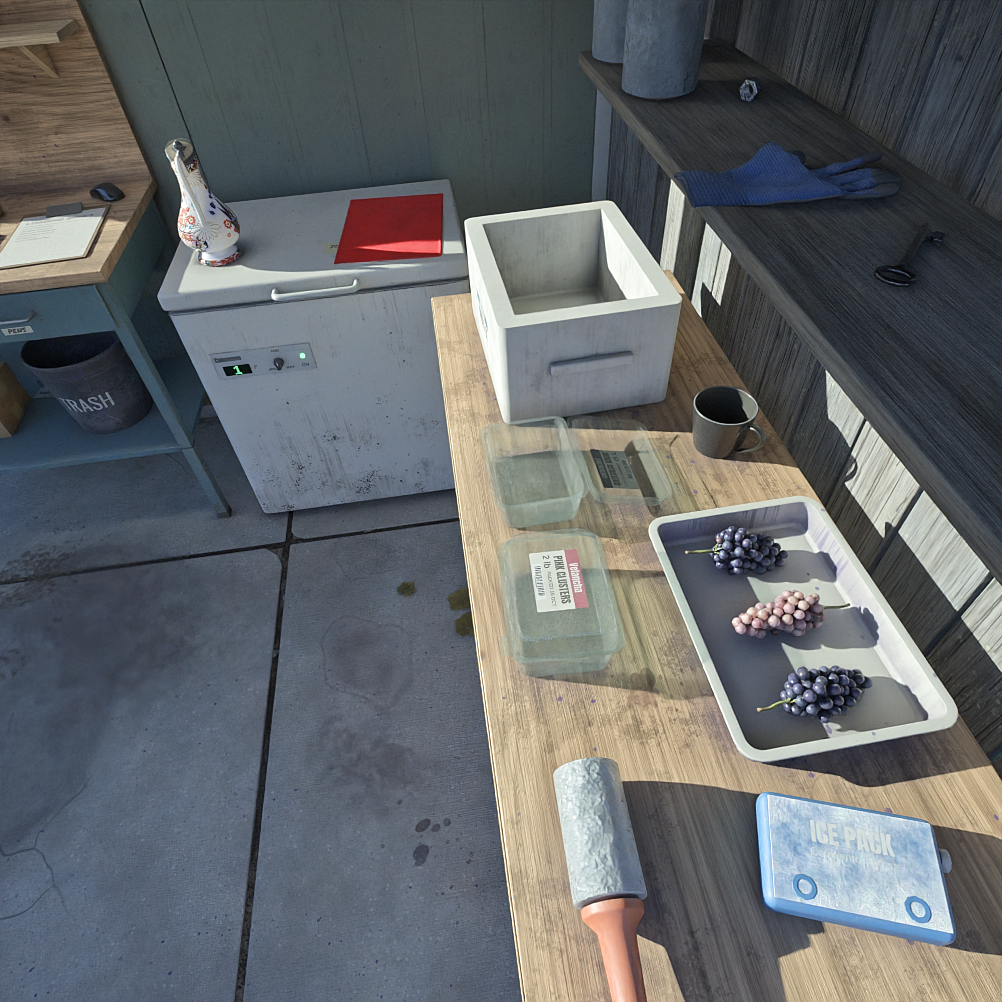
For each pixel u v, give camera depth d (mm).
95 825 1559
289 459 2013
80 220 1739
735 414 1084
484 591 918
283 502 2142
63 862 1507
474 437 1139
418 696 1741
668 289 1058
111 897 1453
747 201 707
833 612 862
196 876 1473
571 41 1848
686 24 886
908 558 933
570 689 812
